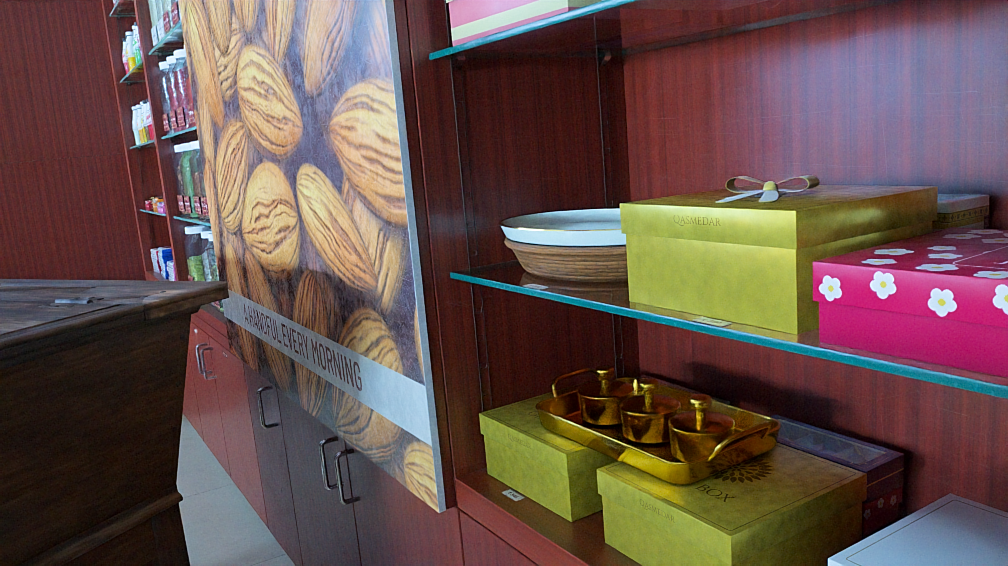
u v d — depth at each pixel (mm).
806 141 932
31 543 1065
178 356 1217
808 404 995
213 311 2515
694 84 1067
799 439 956
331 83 1171
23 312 1105
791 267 608
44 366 1011
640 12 855
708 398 869
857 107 869
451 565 1169
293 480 1909
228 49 1640
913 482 886
